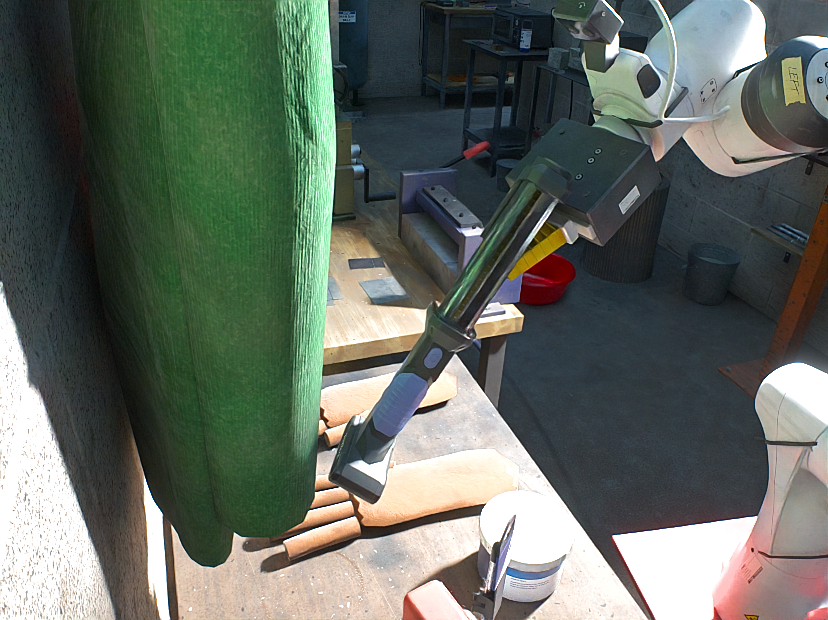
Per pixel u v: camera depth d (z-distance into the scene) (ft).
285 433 1.446
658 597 3.256
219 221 1.128
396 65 21.541
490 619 1.676
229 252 1.163
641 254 10.948
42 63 1.459
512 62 22.860
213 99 1.033
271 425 1.404
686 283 10.754
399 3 20.596
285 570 2.566
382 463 2.081
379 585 2.526
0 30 1.087
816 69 1.780
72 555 1.064
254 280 1.199
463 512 2.860
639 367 9.035
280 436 1.440
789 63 1.813
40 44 1.462
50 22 1.642
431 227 5.062
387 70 21.523
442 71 20.225
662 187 10.493
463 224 4.566
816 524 2.717
